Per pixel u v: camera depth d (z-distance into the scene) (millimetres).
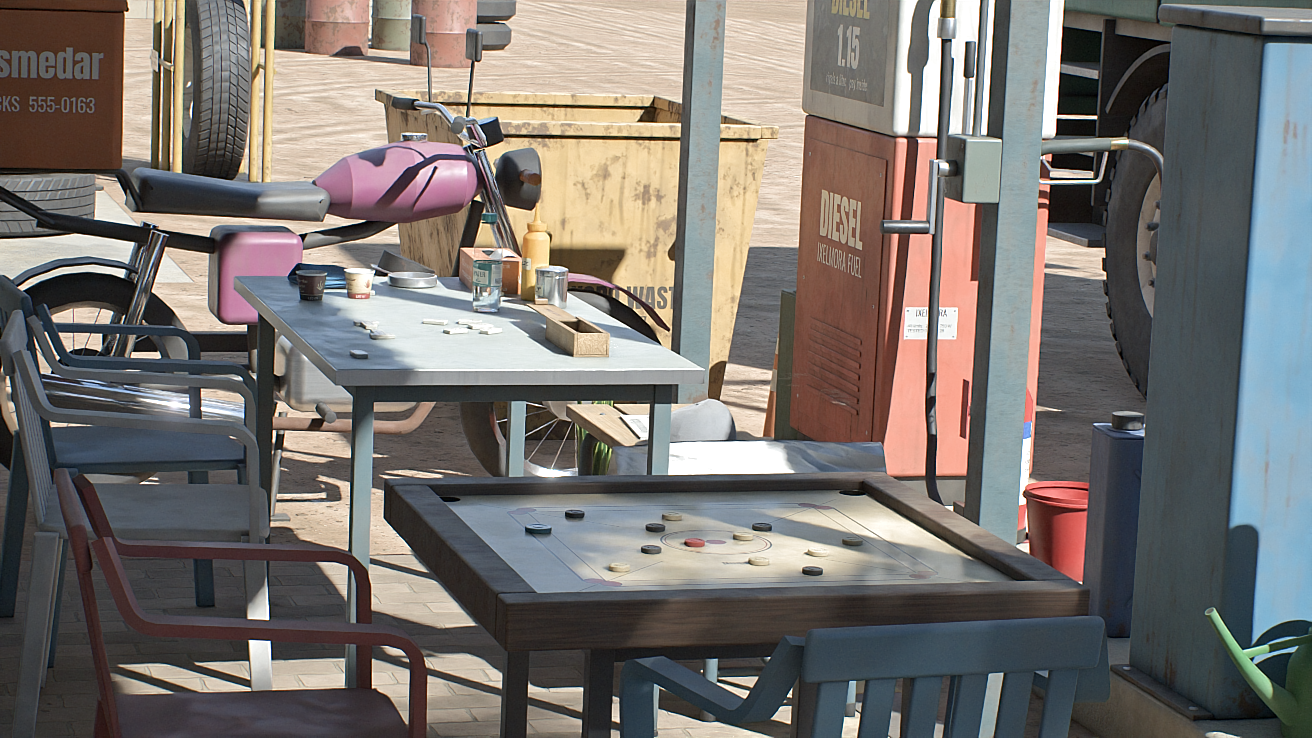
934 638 3820
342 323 6332
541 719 6193
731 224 9281
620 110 10342
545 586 4340
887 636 3796
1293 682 5702
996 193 5638
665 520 4822
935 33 7523
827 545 4691
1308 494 5804
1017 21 5604
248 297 6780
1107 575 6432
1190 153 5919
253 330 7996
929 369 7525
